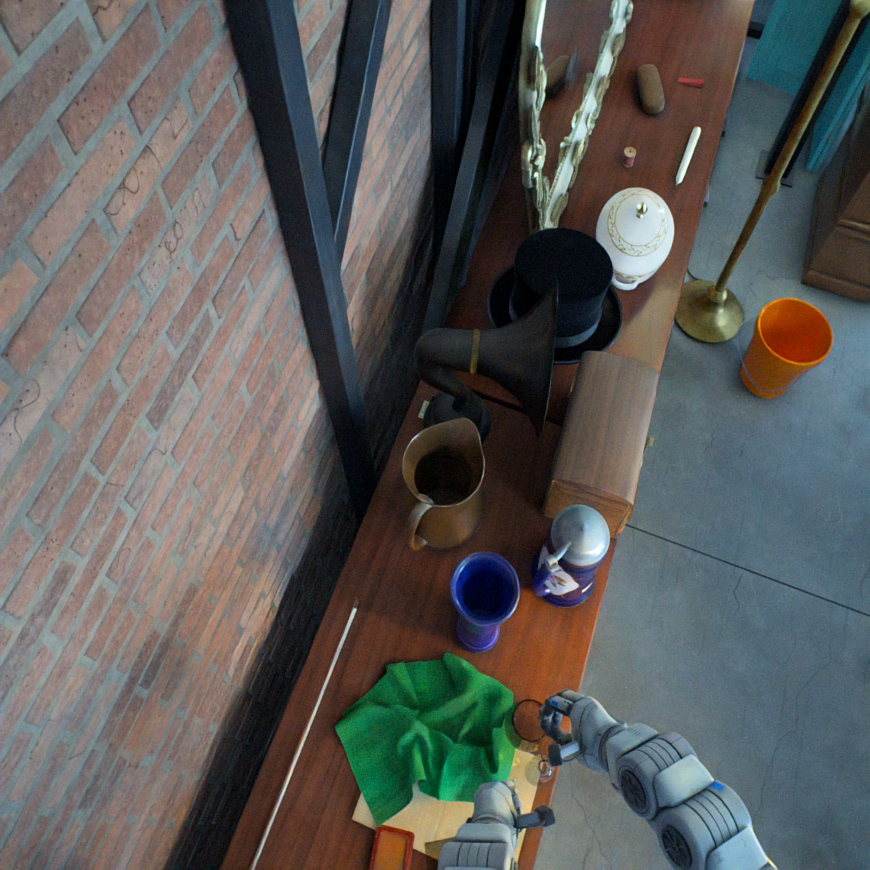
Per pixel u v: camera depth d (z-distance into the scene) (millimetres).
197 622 1127
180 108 717
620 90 2053
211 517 1066
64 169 602
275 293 1051
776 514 2550
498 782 989
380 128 1254
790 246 3042
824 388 2759
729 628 2387
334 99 1043
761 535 2519
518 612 1442
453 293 1726
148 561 926
